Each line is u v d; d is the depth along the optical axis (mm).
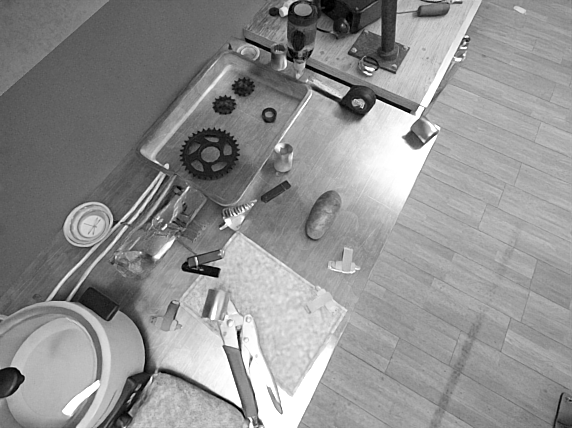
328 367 1336
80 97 513
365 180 649
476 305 1430
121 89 578
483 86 1888
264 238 604
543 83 1898
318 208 572
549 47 2004
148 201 625
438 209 1600
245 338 516
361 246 599
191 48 690
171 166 655
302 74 751
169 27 607
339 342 1372
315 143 681
